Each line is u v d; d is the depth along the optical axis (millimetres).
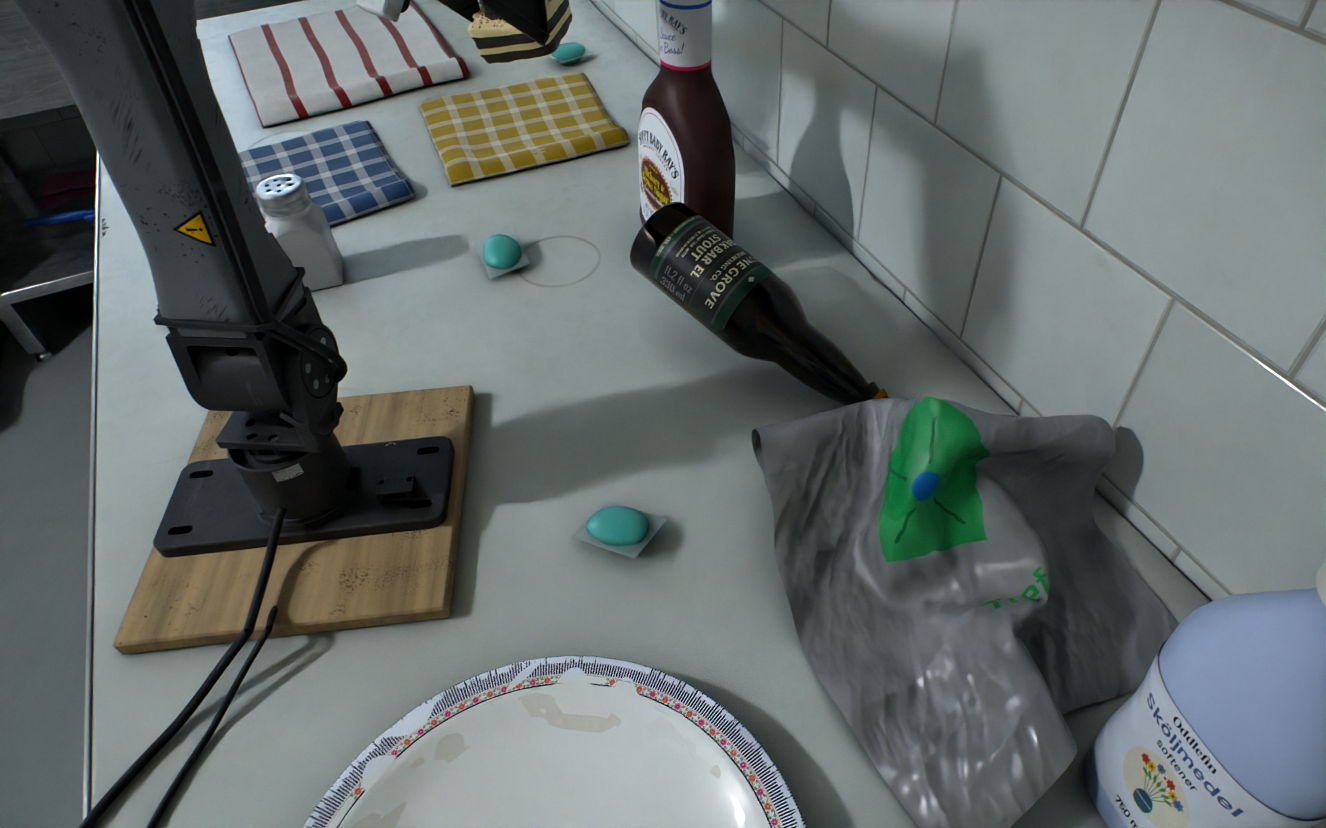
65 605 1585
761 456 579
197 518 569
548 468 624
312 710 499
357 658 522
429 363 704
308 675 515
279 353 494
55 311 2186
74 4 370
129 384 693
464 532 586
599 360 703
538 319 741
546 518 593
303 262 750
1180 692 363
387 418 644
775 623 534
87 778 474
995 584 515
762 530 583
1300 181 405
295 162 923
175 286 461
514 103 1009
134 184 426
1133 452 563
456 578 560
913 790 455
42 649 1524
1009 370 652
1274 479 473
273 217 720
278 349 493
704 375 689
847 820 453
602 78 1060
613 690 485
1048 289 584
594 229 834
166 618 529
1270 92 403
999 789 437
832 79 737
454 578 560
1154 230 489
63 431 1893
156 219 438
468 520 593
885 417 584
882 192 726
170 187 426
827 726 488
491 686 486
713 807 448
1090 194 522
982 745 449
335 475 562
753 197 868
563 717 482
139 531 591
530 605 545
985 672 467
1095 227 528
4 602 1592
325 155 932
